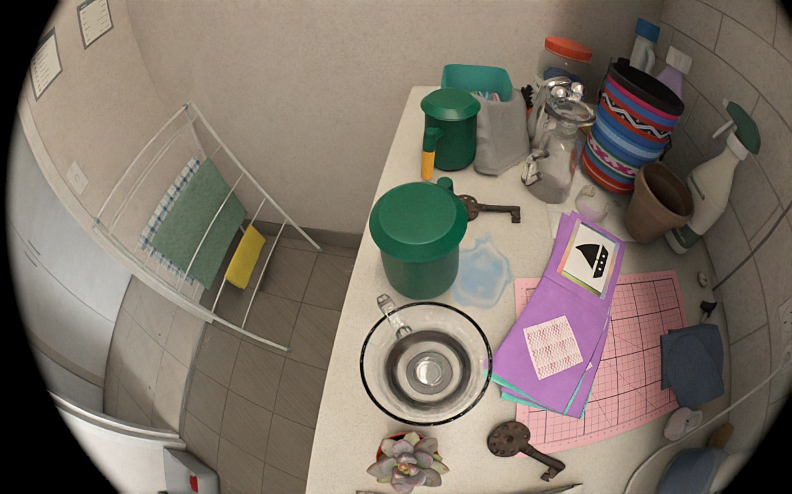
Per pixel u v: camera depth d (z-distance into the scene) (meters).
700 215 0.235
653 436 0.134
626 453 0.134
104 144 0.439
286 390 0.906
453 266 0.265
